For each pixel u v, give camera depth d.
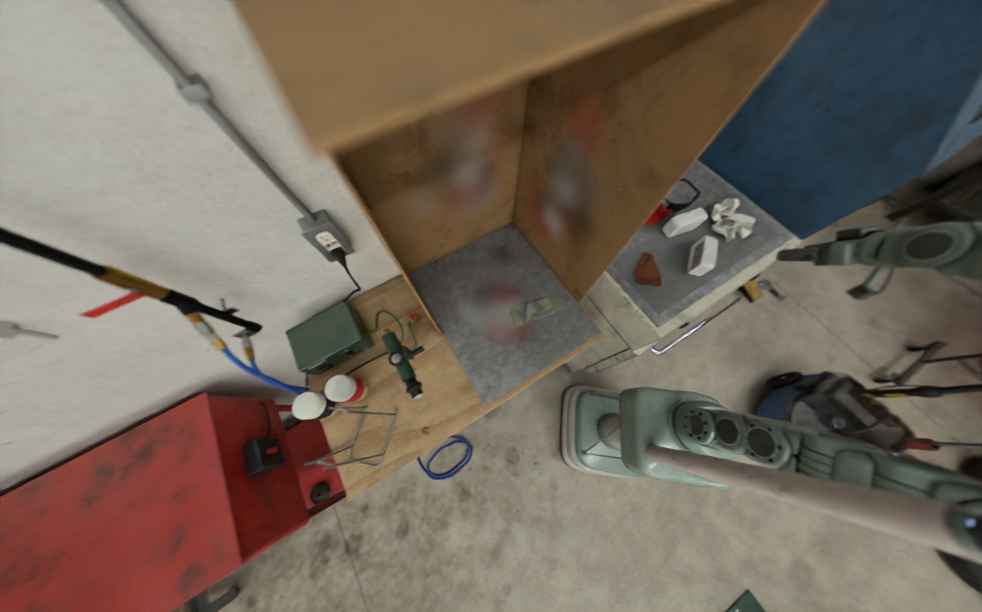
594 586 1.305
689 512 1.412
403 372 0.567
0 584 0.634
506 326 0.852
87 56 0.297
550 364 0.806
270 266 0.637
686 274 0.896
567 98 0.516
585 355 1.363
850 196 0.899
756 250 0.928
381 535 1.390
